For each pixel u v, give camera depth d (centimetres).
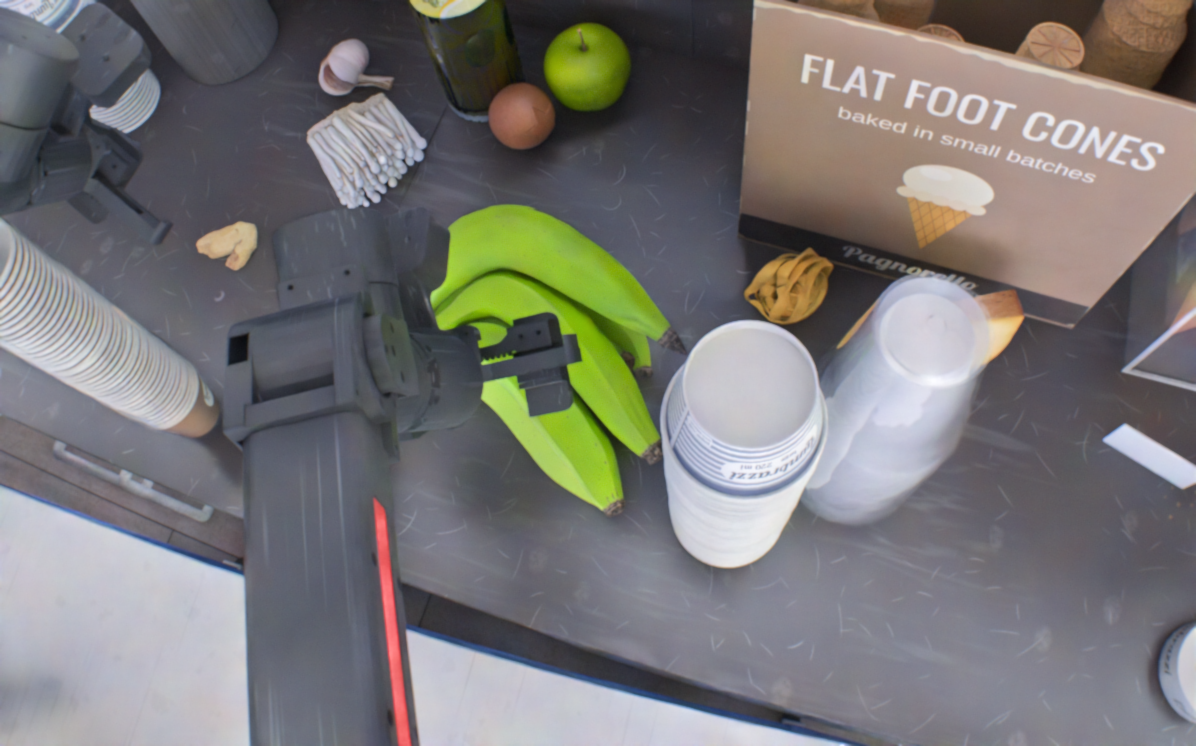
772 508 48.3
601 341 67.3
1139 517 64.7
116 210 55.3
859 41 52.1
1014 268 67.2
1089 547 64.4
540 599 67.9
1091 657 61.0
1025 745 59.0
